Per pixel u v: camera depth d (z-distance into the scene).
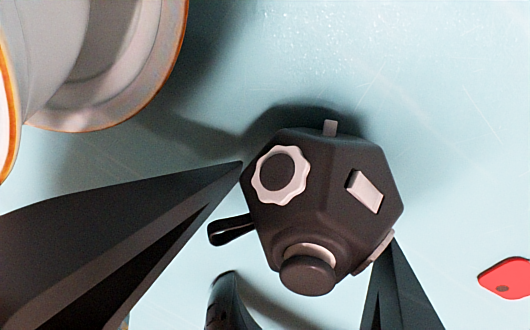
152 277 0.097
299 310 0.198
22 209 0.067
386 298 0.088
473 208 0.128
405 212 0.136
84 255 0.063
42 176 0.179
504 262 0.138
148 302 0.237
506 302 0.154
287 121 0.124
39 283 0.056
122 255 0.073
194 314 0.232
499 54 0.095
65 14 0.072
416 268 0.154
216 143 0.138
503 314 0.159
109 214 0.074
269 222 0.089
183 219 0.094
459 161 0.117
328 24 0.101
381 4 0.094
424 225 0.138
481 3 0.089
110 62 0.114
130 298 0.090
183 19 0.090
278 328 0.216
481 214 0.128
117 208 0.076
